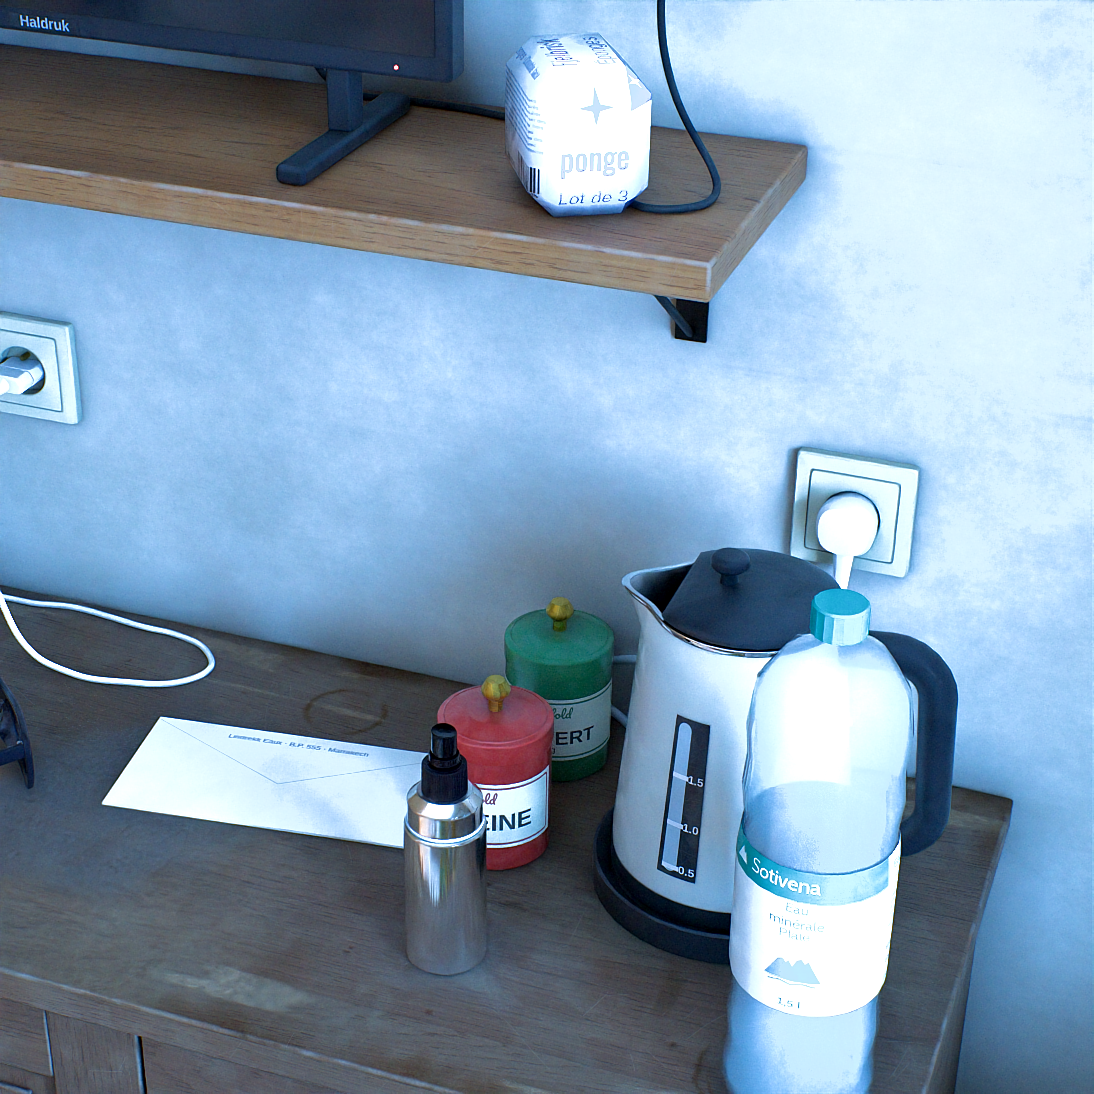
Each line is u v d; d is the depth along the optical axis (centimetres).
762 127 135.6
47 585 174.2
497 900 140.2
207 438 161.8
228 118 137.6
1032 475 140.0
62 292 160.3
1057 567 142.4
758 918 115.9
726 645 127.3
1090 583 142.1
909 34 129.7
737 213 123.7
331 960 134.7
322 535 162.2
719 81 135.2
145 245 155.8
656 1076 126.1
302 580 164.8
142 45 133.8
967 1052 163.3
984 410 139.1
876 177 134.5
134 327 159.5
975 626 146.5
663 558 152.7
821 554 147.0
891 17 129.6
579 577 155.9
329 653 167.2
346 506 160.2
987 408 138.9
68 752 154.2
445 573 159.9
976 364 137.8
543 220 122.2
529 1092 124.8
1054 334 135.1
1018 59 128.1
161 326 158.6
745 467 147.0
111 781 151.2
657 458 149.1
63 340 161.1
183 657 165.7
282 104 140.3
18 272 160.9
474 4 138.5
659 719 131.9
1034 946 156.8
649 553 152.9
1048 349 135.7
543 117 119.0
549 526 154.8
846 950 115.3
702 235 120.5
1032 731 148.7
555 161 119.7
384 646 165.0
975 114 130.5
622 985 133.1
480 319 149.0
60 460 167.7
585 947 136.2
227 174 128.3
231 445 161.3
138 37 133.4
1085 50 126.5
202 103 140.3
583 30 136.8
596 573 155.2
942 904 140.5
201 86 143.5
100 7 133.3
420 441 155.3
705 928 135.3
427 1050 127.7
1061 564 142.2
